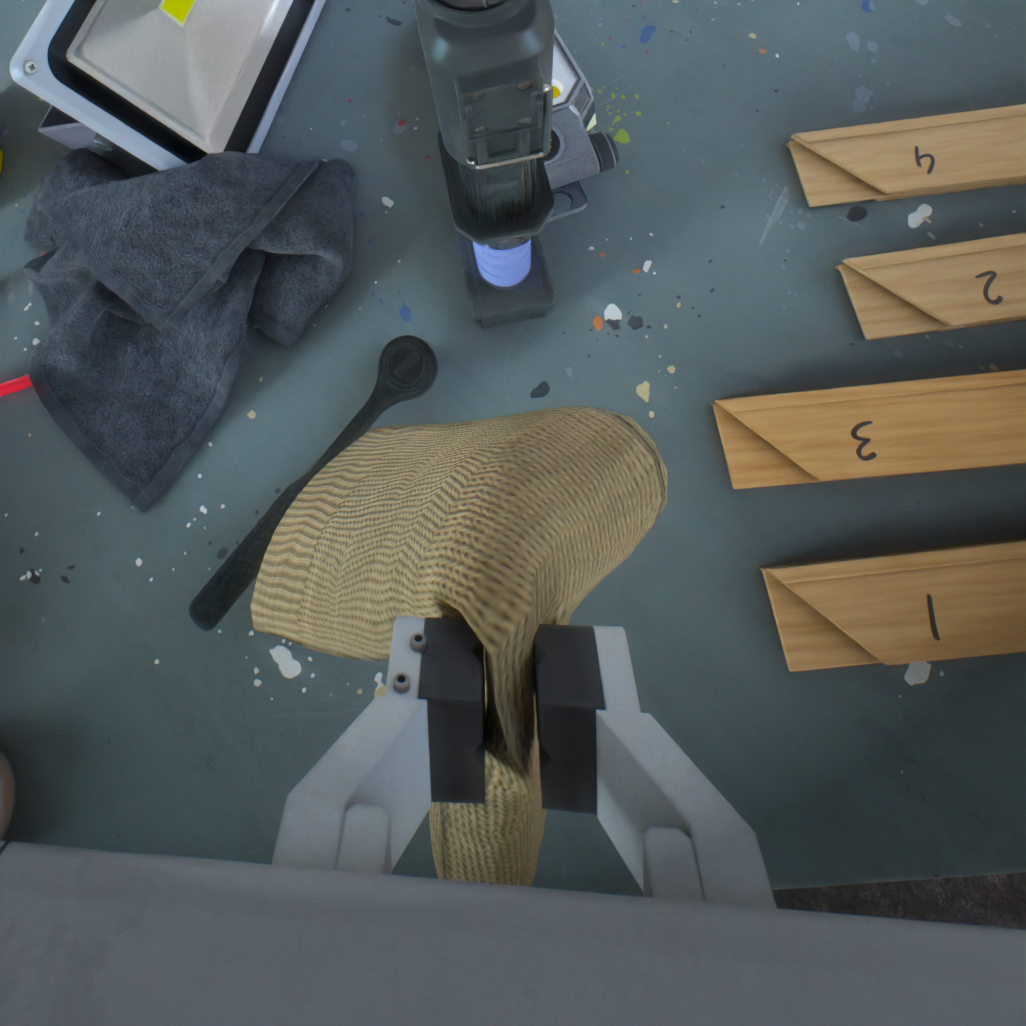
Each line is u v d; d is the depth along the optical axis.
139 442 0.527
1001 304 0.488
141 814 0.445
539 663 0.137
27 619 0.496
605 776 0.125
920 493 0.465
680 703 0.436
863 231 0.535
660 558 0.467
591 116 0.541
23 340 0.577
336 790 0.114
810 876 0.399
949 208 0.535
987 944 0.088
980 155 0.530
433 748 0.130
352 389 0.532
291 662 0.468
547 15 0.255
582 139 0.522
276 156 0.583
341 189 0.577
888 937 0.089
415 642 0.137
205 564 0.497
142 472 0.520
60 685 0.478
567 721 0.127
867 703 0.426
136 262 0.536
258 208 0.546
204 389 0.538
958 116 0.542
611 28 0.629
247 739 0.454
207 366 0.537
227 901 0.095
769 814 0.412
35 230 0.599
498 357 0.529
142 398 0.541
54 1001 0.087
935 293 0.496
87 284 0.581
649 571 0.465
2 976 0.089
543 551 0.147
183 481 0.520
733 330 0.518
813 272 0.528
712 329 0.520
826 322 0.513
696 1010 0.084
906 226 0.533
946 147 0.535
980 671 0.426
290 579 0.218
